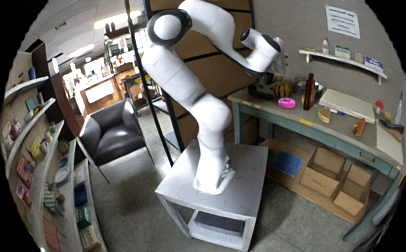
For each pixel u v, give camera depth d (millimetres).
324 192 944
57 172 1124
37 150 875
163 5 695
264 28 1188
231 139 1506
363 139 498
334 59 847
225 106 512
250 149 874
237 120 1185
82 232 905
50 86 1310
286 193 1279
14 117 470
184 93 495
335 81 926
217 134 591
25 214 276
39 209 390
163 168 1824
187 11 363
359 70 704
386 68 454
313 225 935
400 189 307
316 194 987
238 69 1248
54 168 1165
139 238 1082
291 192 1274
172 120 1031
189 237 1034
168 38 347
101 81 3935
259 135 1911
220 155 677
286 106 827
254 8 1131
